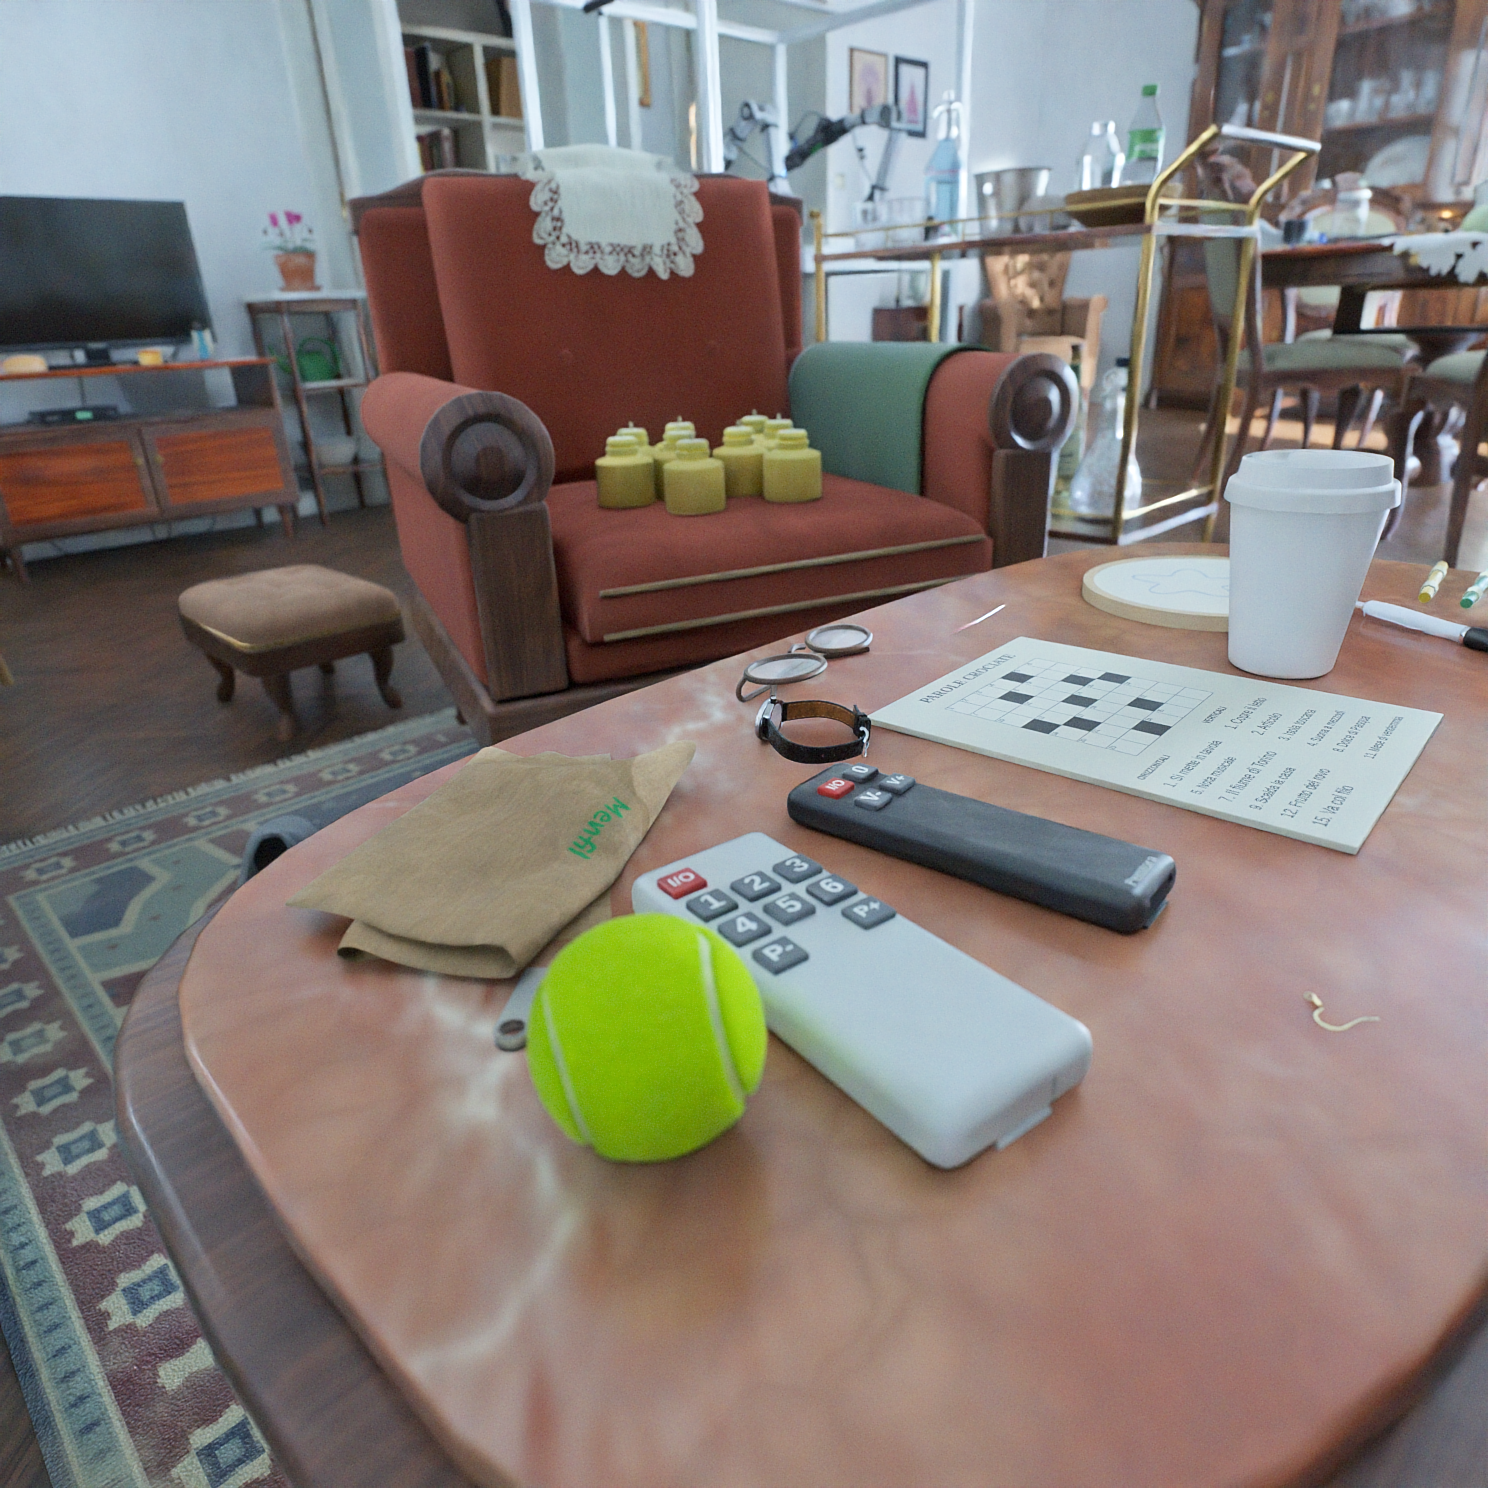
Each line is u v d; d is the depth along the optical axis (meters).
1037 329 6.552
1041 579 0.854
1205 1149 0.281
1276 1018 0.330
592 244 1.538
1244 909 0.388
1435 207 4.942
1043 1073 0.287
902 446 1.474
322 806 1.548
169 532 3.620
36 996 1.129
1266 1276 0.244
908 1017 0.306
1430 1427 0.227
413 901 0.396
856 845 0.447
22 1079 1.003
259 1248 0.285
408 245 1.550
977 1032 0.298
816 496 1.325
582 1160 0.287
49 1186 0.874
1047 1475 0.205
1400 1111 0.291
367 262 1.547
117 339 3.220
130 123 3.322
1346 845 0.422
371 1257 0.260
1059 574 0.867
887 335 5.989
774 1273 0.250
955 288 3.878
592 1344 0.235
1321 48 5.084
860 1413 0.218
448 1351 0.235
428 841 0.428
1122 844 0.402
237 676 2.171
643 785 0.460
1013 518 1.351
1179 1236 0.255
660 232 1.571
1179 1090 0.302
